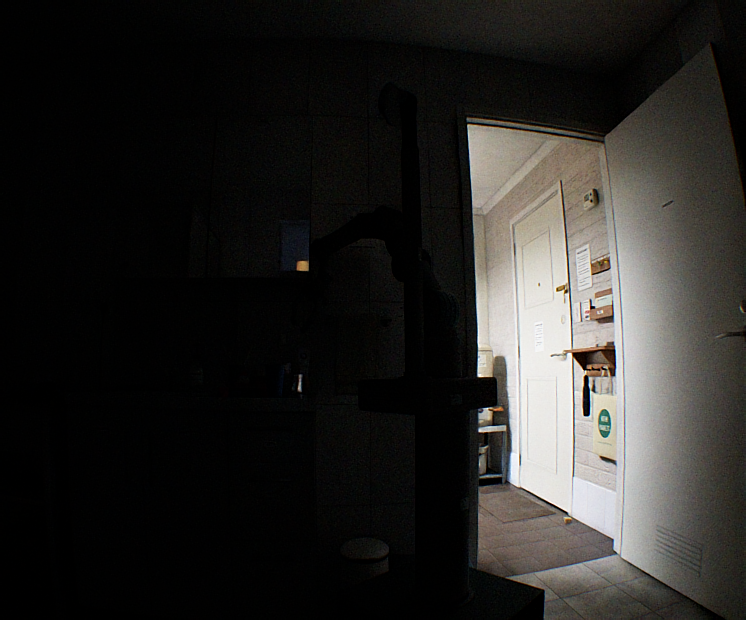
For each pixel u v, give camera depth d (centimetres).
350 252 202.0
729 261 139.2
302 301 197.8
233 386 167.1
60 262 186.0
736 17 134.5
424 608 119.4
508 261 401.4
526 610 115.7
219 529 141.9
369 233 161.2
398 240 147.7
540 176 333.8
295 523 145.2
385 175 207.7
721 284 143.9
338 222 202.9
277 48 208.4
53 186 188.8
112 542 136.6
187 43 203.5
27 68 192.3
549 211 322.1
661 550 170.0
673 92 163.5
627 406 207.4
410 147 121.0
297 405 147.9
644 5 169.0
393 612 117.8
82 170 191.3
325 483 190.9
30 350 180.2
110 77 197.2
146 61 200.2
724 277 142.2
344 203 204.1
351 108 209.3
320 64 210.0
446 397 114.1
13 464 173.5
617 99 228.9
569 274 294.6
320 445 192.3
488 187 403.4
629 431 204.5
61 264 186.0
